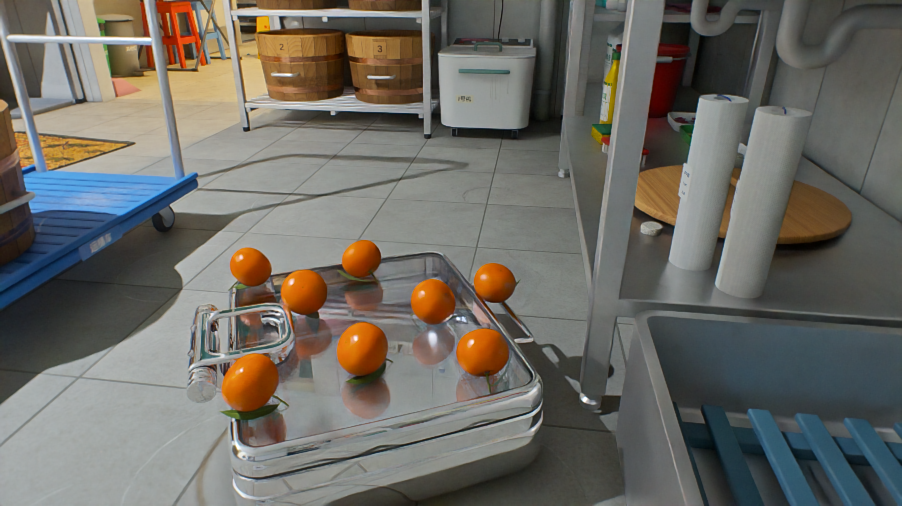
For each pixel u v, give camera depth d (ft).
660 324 2.466
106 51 11.500
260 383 2.055
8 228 3.386
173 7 12.774
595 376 2.775
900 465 2.211
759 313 2.509
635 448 2.245
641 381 2.216
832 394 2.492
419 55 7.644
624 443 2.466
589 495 2.394
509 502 2.361
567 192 5.777
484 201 5.538
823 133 4.536
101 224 3.843
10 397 2.941
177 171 4.802
